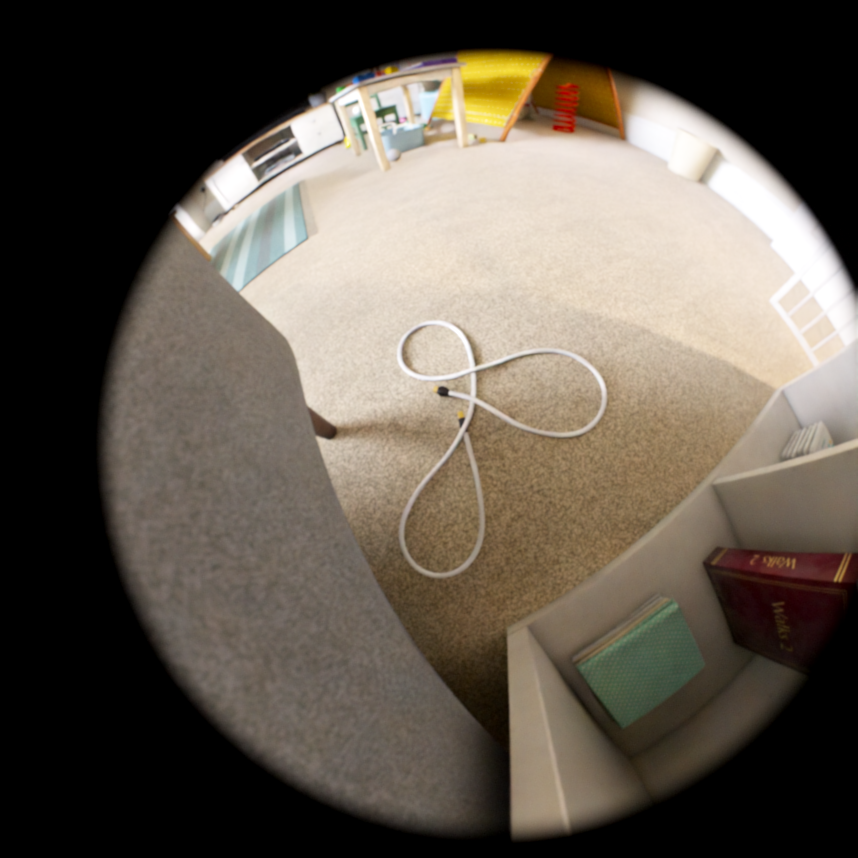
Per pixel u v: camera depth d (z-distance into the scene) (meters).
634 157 0.733
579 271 0.473
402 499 0.376
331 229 0.585
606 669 0.236
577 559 0.345
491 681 0.303
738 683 0.216
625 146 0.796
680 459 0.371
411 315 0.457
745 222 0.606
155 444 0.054
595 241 0.502
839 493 0.115
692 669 0.219
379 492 0.380
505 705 0.290
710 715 0.200
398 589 0.344
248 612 0.070
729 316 0.443
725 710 0.186
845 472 0.105
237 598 0.069
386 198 0.612
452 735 0.117
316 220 0.623
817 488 0.145
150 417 0.053
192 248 0.086
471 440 0.393
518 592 0.338
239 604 0.068
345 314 0.472
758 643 0.195
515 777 0.075
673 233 0.525
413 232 0.534
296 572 0.115
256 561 0.091
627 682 0.230
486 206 0.554
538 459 0.382
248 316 0.169
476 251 0.498
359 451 0.397
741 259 0.512
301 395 0.238
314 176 0.840
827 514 0.133
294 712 0.054
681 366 0.411
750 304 0.457
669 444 0.378
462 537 0.360
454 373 0.421
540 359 0.421
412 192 0.609
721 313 0.445
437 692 0.148
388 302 0.471
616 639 0.259
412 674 0.142
